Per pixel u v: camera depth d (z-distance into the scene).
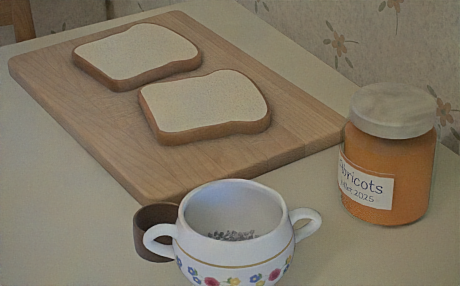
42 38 1.088
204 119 0.869
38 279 0.731
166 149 0.851
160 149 0.851
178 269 0.738
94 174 0.852
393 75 0.987
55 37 1.090
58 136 0.907
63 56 1.010
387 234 0.771
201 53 1.010
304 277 0.728
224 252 0.658
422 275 0.727
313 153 0.870
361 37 1.019
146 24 1.043
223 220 0.742
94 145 0.861
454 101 0.911
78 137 0.887
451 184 0.829
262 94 0.906
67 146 0.892
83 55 0.982
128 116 0.901
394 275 0.728
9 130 0.918
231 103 0.893
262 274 0.667
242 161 0.832
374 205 0.759
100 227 0.785
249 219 0.741
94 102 0.925
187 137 0.855
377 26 0.987
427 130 0.737
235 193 0.727
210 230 0.740
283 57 1.038
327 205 0.806
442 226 0.778
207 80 0.932
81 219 0.795
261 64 0.986
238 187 0.722
